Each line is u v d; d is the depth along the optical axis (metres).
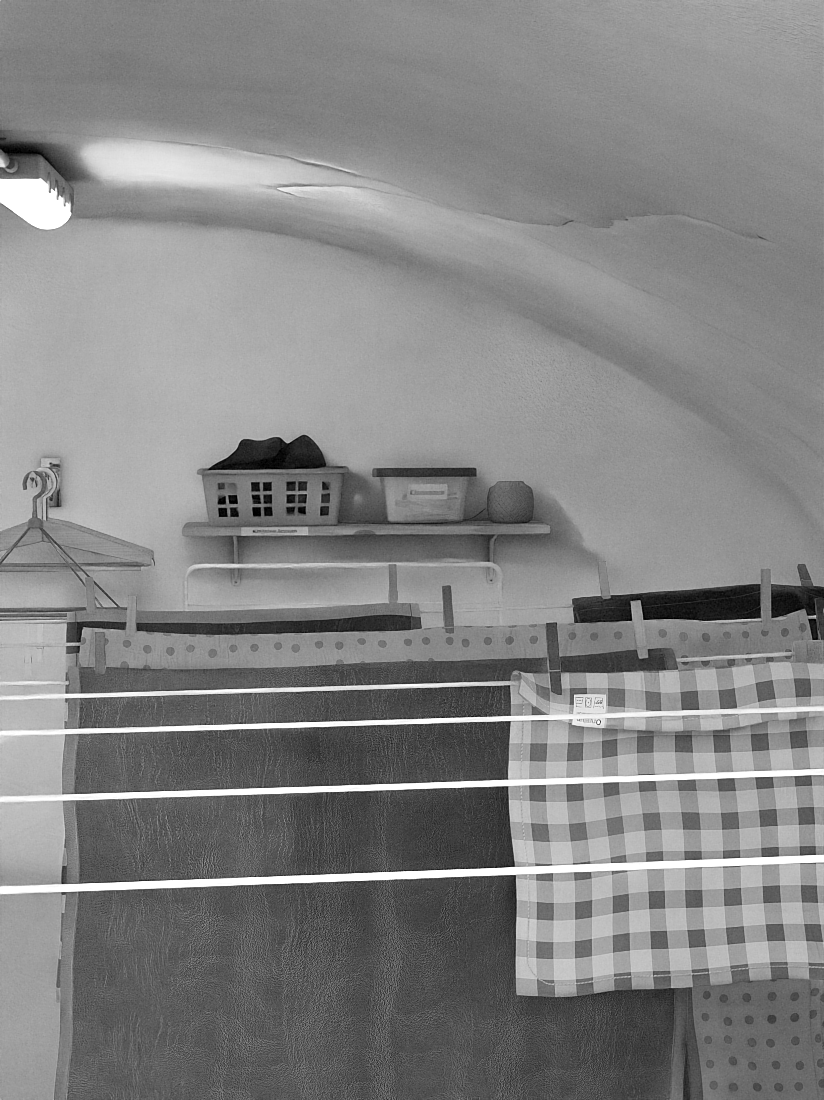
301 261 5.495
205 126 3.476
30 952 5.544
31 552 5.502
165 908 2.762
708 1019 3.147
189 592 5.522
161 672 2.767
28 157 3.864
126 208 5.170
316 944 2.773
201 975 2.771
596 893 2.468
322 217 4.767
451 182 3.497
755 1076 3.149
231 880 1.433
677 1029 2.801
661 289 3.759
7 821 5.529
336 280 5.501
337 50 2.538
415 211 4.106
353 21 2.327
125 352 5.491
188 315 5.491
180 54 2.756
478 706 2.769
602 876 2.469
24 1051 5.556
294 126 3.318
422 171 3.488
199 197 4.728
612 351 5.239
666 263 3.454
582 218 3.337
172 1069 2.774
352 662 3.077
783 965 2.487
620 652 2.793
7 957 5.542
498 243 4.128
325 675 2.771
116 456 5.501
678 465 5.555
